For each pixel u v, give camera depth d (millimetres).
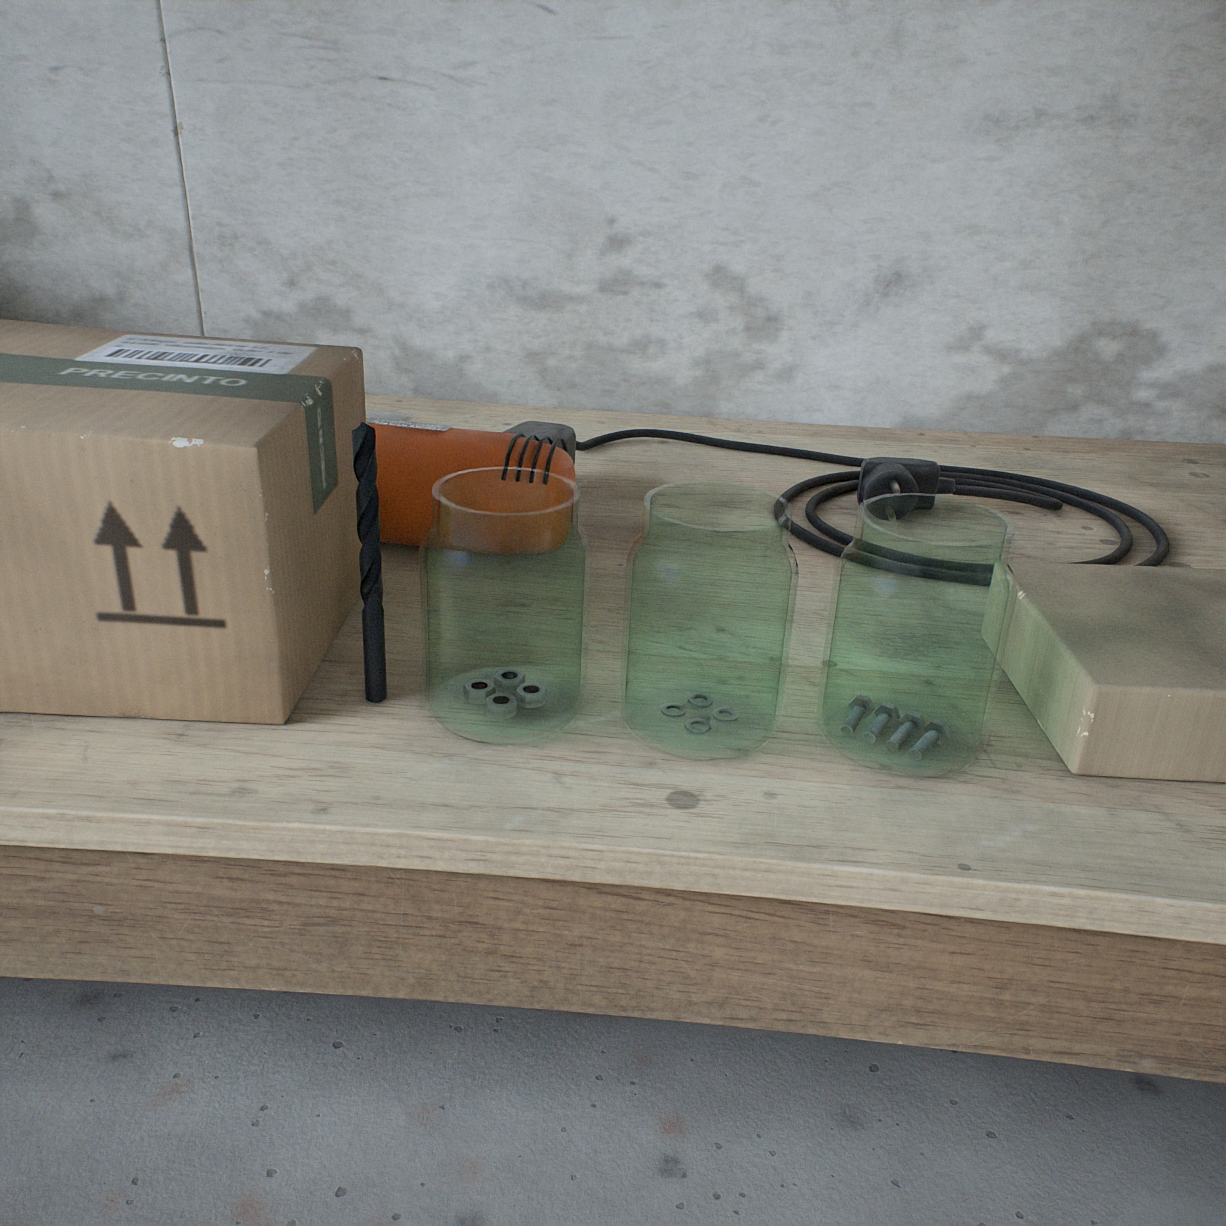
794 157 962
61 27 963
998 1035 491
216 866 482
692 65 940
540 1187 511
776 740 537
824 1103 558
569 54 943
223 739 517
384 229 1006
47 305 1054
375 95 964
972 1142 545
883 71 934
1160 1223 517
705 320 1018
